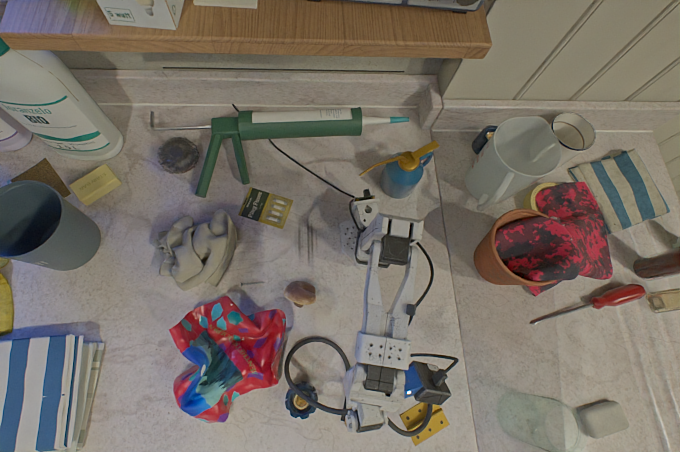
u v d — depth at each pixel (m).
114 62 0.661
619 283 0.675
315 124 0.688
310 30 0.386
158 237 0.627
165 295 0.615
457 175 0.729
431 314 0.634
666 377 0.625
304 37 0.382
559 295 0.660
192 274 0.597
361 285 0.643
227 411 0.544
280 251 0.654
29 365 0.529
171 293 0.617
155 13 0.357
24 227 0.594
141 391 0.566
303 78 0.690
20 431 0.502
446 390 0.439
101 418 0.550
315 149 0.727
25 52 0.484
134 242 0.642
